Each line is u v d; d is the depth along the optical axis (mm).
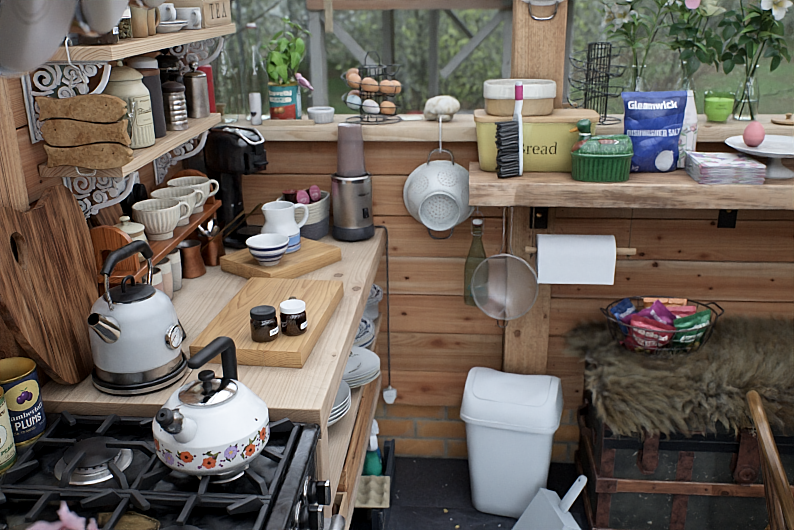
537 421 2409
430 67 9655
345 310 1936
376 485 2459
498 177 2214
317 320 1785
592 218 2538
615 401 2212
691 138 2258
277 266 2128
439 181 2415
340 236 2437
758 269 2543
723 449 2276
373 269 2297
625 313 2436
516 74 2321
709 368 2228
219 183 2376
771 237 2505
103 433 1433
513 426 2435
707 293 2586
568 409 2780
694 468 2309
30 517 1198
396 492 2743
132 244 1557
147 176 2232
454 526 2568
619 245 2558
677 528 2382
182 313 1934
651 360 2335
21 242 1473
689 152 2237
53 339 1518
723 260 2544
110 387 1541
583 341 2478
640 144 2200
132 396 1548
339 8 6279
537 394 2435
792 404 2144
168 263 1976
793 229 2490
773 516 1734
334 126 2430
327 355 1704
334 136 2438
